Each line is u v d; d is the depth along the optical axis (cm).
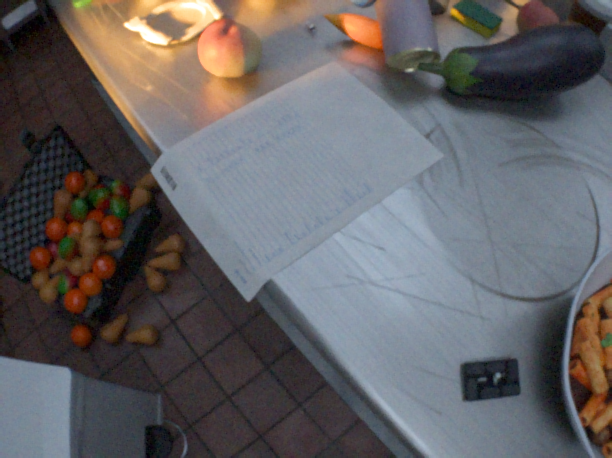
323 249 40.0
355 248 40.0
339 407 114.9
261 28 55.7
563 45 40.7
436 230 41.0
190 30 53.9
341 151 45.2
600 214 42.3
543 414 32.4
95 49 54.9
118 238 124.6
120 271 123.5
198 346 122.5
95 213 120.5
